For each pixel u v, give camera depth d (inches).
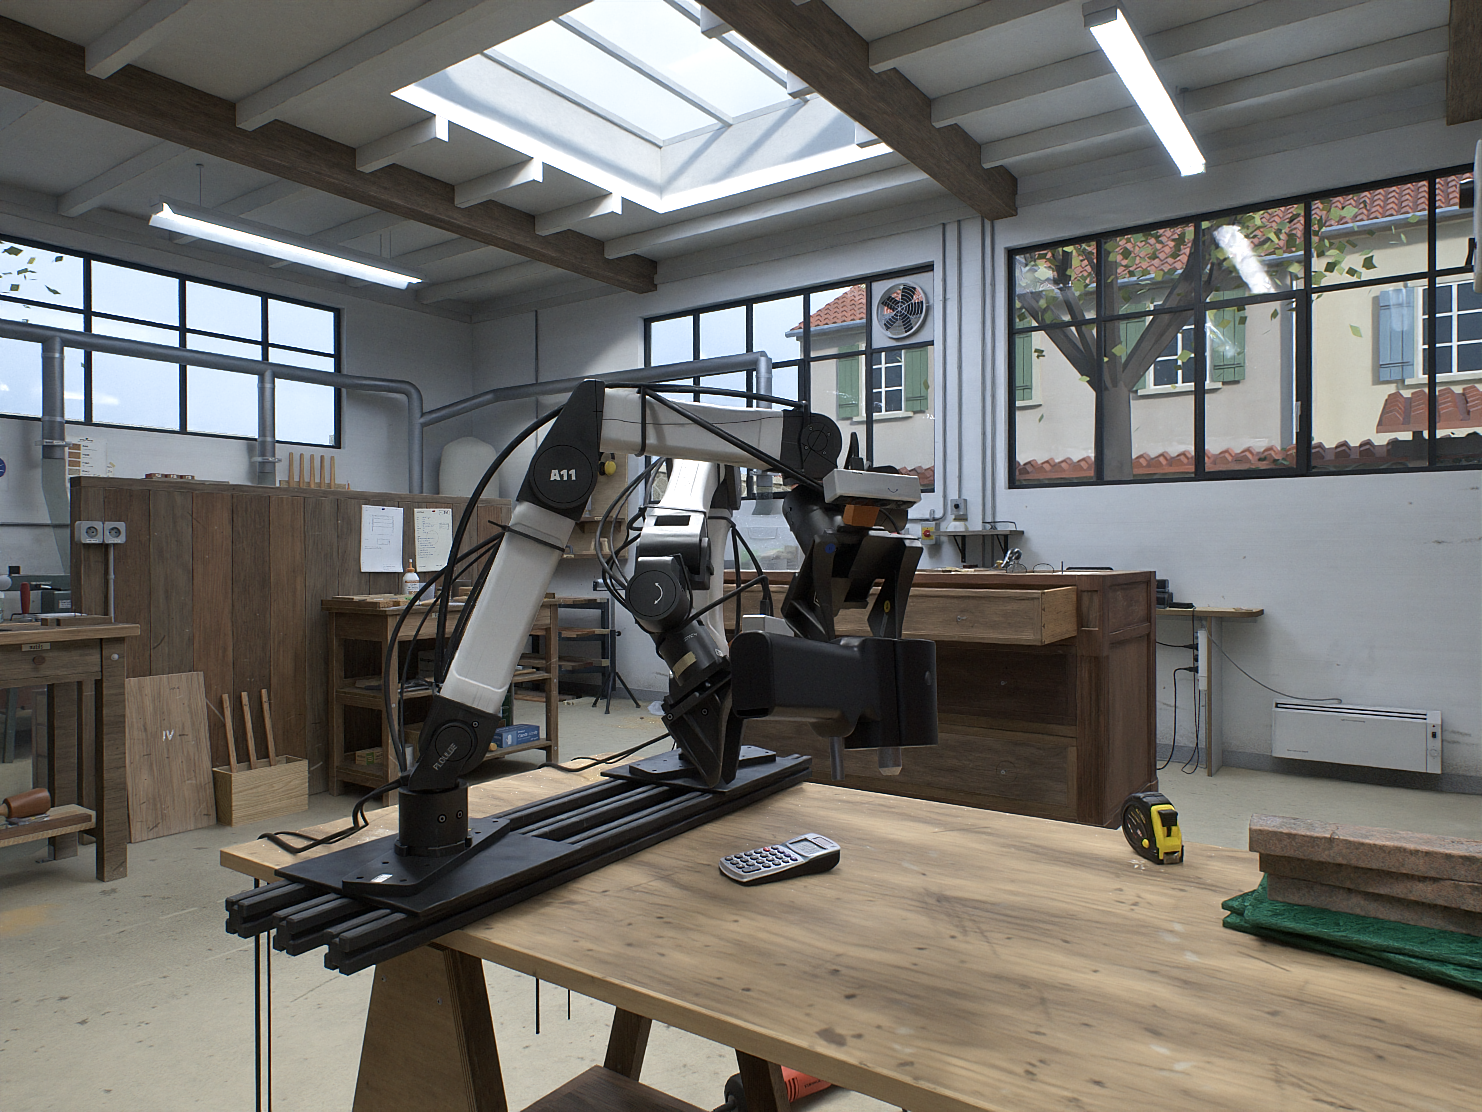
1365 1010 26.57
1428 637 161.50
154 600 140.61
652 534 41.80
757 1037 25.57
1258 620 176.07
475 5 130.12
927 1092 22.81
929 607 88.57
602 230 232.98
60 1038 80.14
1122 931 32.13
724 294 245.18
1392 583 164.33
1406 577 163.20
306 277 255.23
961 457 208.83
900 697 32.51
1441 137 160.07
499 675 35.22
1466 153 158.17
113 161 190.89
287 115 171.15
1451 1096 22.38
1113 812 93.63
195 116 160.83
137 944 99.38
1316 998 27.29
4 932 102.63
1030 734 93.54
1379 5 130.39
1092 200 192.60
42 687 196.97
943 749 98.91
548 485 34.92
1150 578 105.70
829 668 29.12
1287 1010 26.59
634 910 34.20
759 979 28.64
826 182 203.24
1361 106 166.48
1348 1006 26.80
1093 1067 23.69
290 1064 75.92
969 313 207.59
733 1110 67.20
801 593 35.80
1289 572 173.17
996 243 204.04
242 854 40.75
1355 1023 25.84
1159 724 185.96
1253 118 173.88
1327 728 166.39
